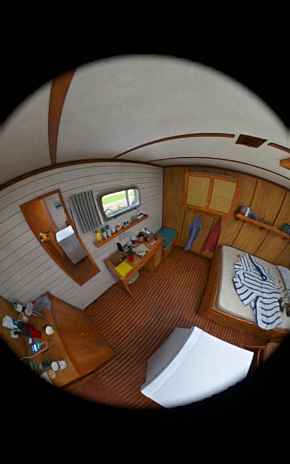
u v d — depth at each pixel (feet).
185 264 5.981
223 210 3.460
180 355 0.746
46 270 1.822
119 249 4.247
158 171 4.898
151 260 5.007
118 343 2.199
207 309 2.375
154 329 2.808
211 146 1.221
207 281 4.521
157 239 4.809
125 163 3.033
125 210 3.888
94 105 0.294
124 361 1.446
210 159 2.221
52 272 2.007
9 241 0.791
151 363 1.082
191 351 0.763
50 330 0.812
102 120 0.573
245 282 2.188
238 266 2.900
